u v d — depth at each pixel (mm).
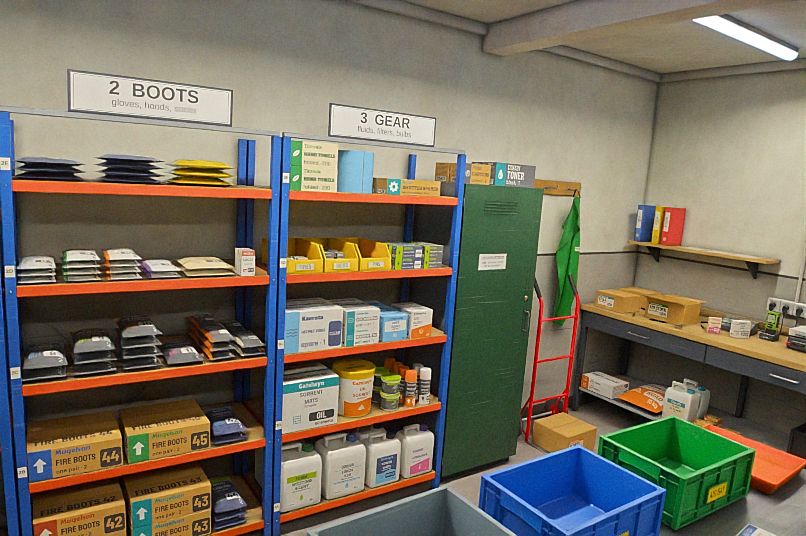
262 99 2873
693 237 4444
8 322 1988
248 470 3126
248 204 2872
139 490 2444
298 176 2517
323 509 2886
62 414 2605
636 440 1887
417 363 3244
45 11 2303
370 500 3168
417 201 2879
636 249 4853
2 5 2219
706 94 4306
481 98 3645
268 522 2719
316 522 2930
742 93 4080
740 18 3002
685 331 3821
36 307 2474
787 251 3872
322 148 2557
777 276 3932
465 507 1376
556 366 4523
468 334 3270
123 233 2623
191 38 2637
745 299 4123
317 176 2567
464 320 3234
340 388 2918
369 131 2660
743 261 4127
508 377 3519
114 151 2543
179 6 2584
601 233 4551
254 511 2772
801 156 3772
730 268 4208
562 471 1685
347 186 2690
